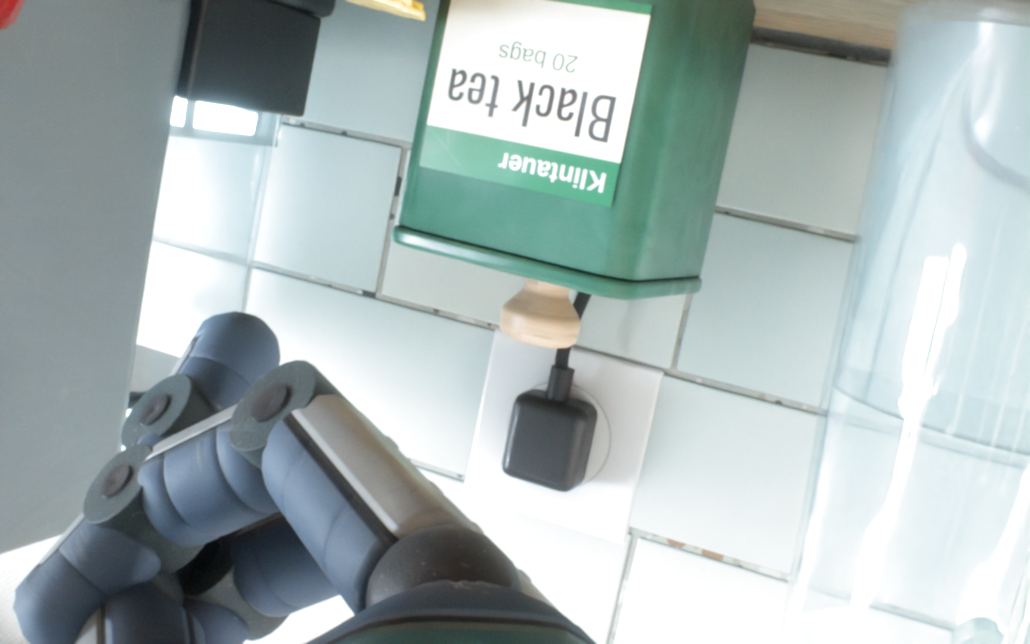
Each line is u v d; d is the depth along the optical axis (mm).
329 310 588
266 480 145
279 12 482
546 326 392
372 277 578
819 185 496
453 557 116
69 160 390
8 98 357
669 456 527
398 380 576
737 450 515
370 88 573
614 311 533
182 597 169
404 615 106
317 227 588
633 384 531
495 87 362
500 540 560
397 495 125
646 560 534
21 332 387
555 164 355
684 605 528
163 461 157
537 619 108
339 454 135
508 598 110
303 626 614
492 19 362
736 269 511
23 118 365
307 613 613
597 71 348
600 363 536
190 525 156
